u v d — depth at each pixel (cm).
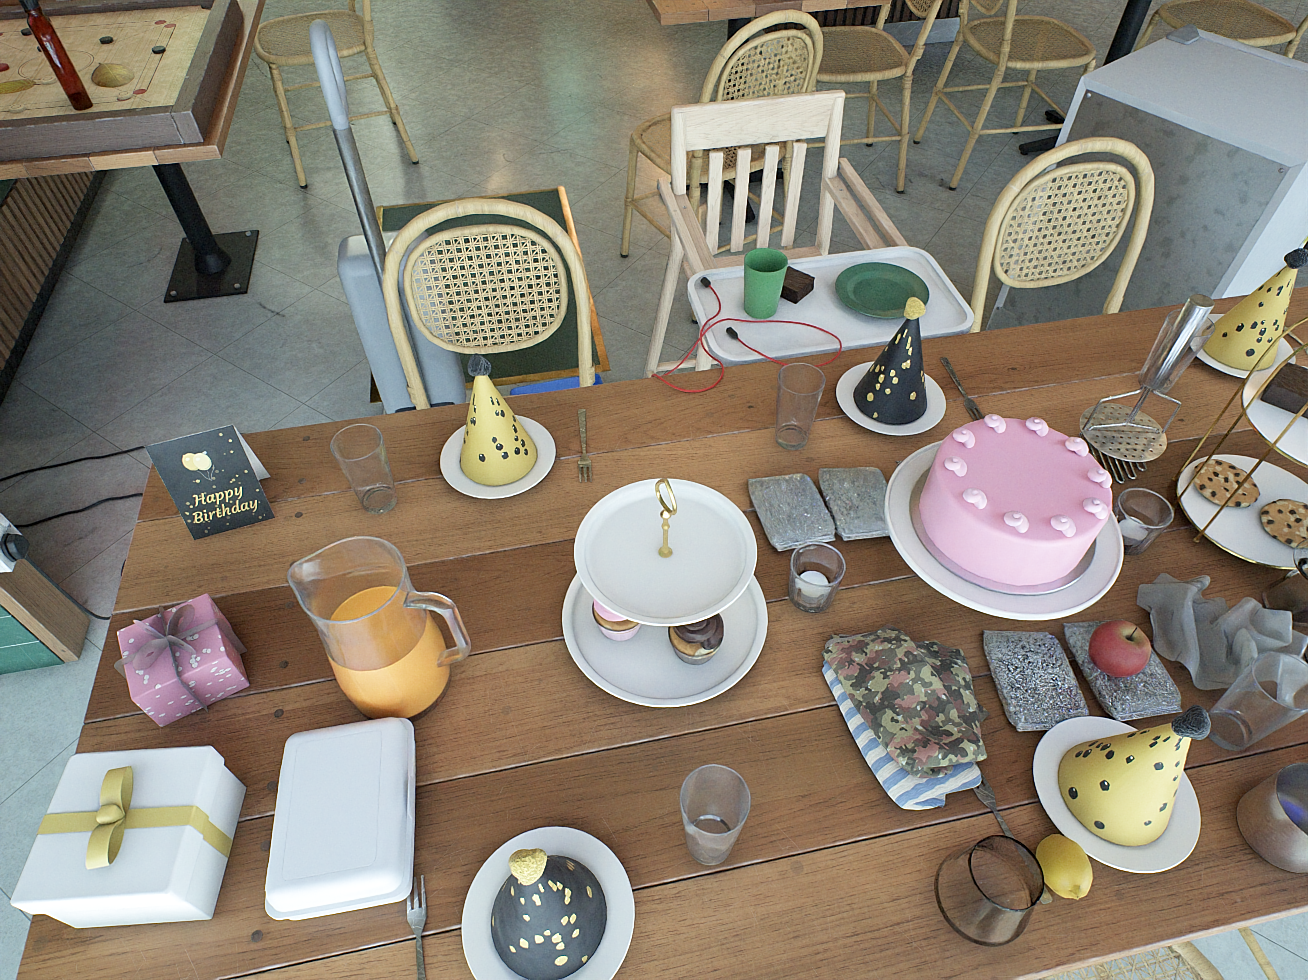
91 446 226.4
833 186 175.2
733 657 98.1
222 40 207.8
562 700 95.4
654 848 84.7
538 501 115.0
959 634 100.9
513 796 88.2
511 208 145.4
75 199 286.0
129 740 92.4
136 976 77.3
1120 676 93.0
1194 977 103.3
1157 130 172.4
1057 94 365.1
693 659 95.3
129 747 91.9
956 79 375.4
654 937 79.3
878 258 155.2
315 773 82.6
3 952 145.7
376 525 112.3
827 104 167.7
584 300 157.8
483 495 113.4
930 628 101.5
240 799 87.3
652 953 78.4
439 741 92.2
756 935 79.4
